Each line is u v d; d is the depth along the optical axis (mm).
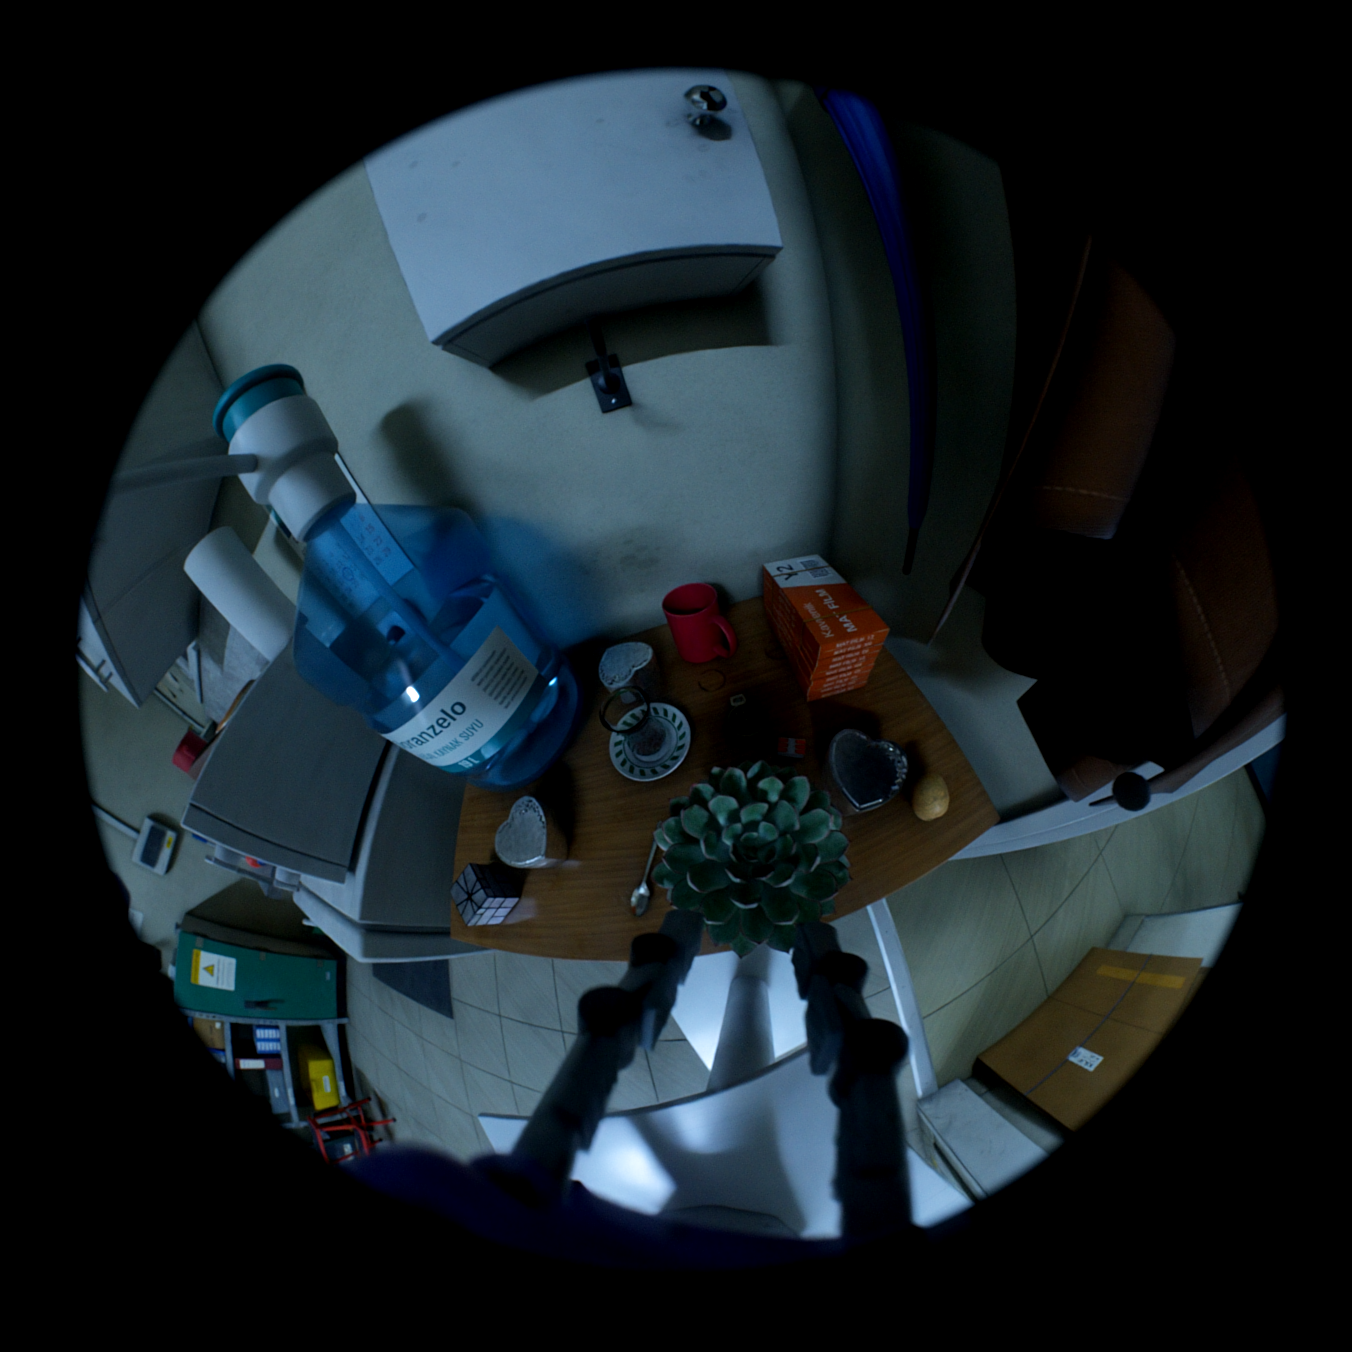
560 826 282
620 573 424
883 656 344
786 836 143
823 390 236
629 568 421
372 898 170
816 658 272
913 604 293
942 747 240
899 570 299
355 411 109
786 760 294
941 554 218
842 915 174
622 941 200
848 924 559
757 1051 201
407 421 159
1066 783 63
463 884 207
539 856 232
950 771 220
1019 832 140
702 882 130
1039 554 63
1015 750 163
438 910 263
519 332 119
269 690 126
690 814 161
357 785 244
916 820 205
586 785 330
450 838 367
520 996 518
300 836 119
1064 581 57
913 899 530
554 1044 387
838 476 336
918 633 299
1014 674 159
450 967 566
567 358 177
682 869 140
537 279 62
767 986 488
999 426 84
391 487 208
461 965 582
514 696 262
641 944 52
